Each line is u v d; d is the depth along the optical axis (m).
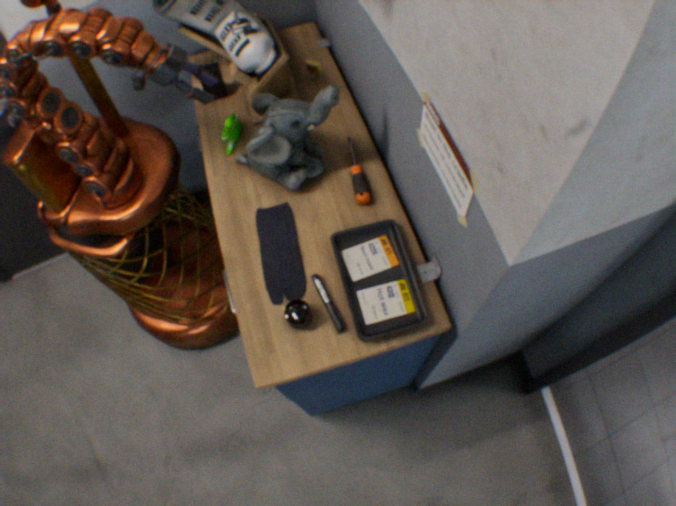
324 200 1.100
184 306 1.751
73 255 1.318
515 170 0.538
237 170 1.146
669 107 0.352
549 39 0.365
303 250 1.052
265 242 1.056
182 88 0.814
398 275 1.016
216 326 1.762
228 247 1.062
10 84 0.729
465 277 0.846
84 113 0.977
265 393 1.809
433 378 1.551
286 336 0.976
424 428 1.732
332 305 0.984
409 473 1.662
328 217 1.082
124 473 1.668
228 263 1.046
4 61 0.662
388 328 0.970
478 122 0.592
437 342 1.206
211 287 1.630
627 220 0.653
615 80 0.300
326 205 1.095
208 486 1.656
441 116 0.713
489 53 0.489
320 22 1.367
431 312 0.985
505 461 1.655
